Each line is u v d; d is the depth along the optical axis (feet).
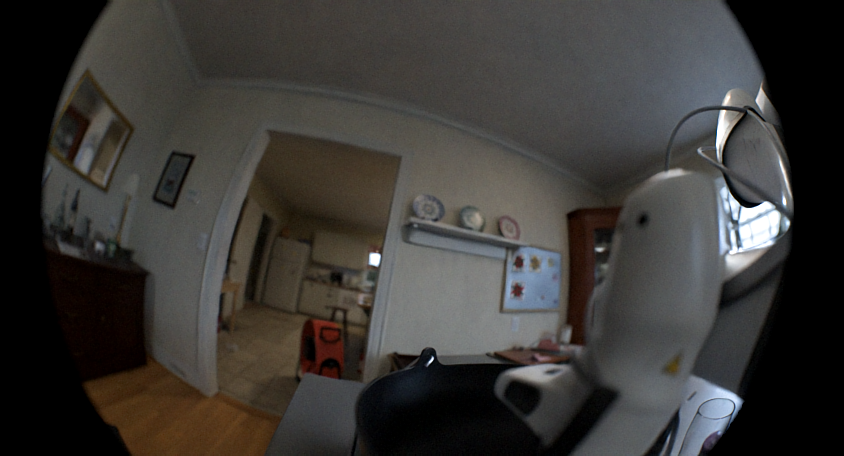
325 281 16.729
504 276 4.952
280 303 13.582
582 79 3.366
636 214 0.258
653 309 0.167
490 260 5.021
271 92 4.711
